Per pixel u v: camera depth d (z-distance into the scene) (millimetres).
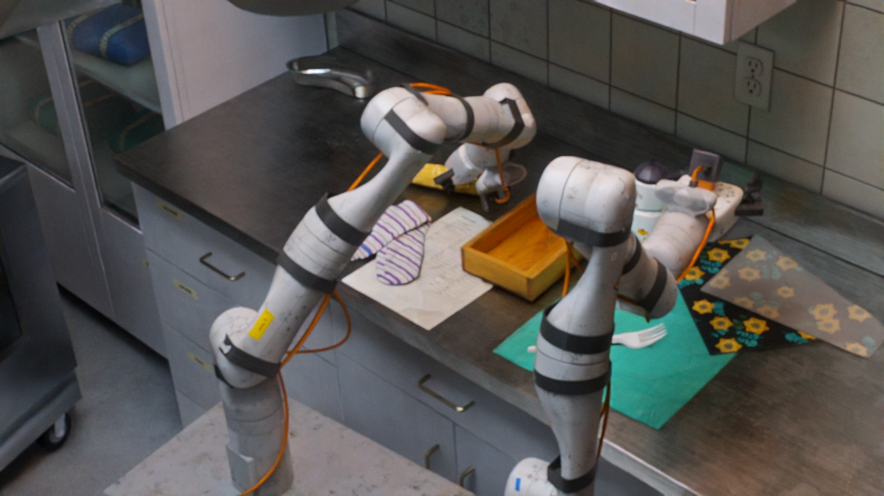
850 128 2278
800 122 2344
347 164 2737
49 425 3339
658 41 2489
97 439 3490
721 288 2340
